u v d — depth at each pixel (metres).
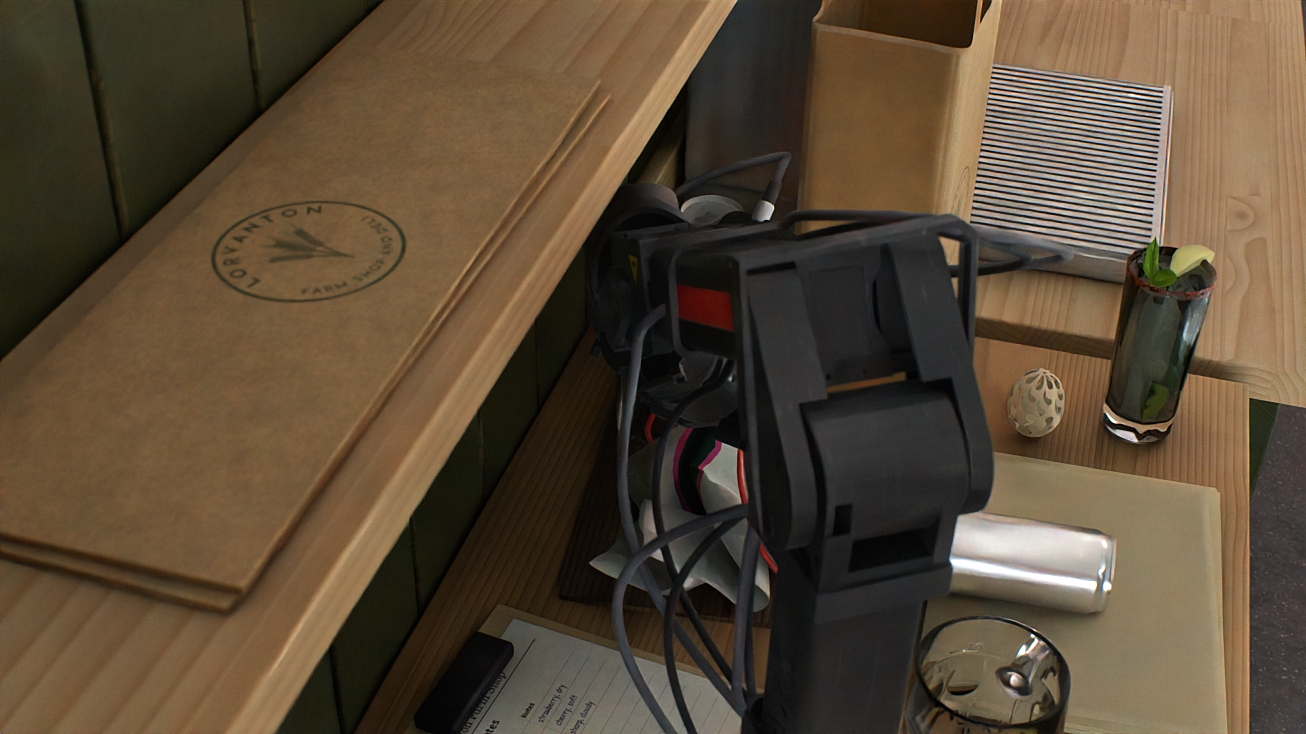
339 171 0.716
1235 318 1.449
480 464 1.214
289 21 0.794
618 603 0.795
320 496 0.552
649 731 1.042
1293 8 2.014
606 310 0.906
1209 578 1.159
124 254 0.673
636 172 1.493
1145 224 1.519
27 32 0.597
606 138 0.763
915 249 0.659
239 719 0.473
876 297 0.679
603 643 1.105
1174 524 1.207
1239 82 1.839
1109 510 1.218
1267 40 1.934
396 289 0.641
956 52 1.088
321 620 0.519
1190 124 1.752
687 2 0.892
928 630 1.113
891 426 0.638
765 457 0.650
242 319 0.622
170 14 0.689
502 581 1.158
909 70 1.109
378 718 1.052
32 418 0.570
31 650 0.492
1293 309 1.463
